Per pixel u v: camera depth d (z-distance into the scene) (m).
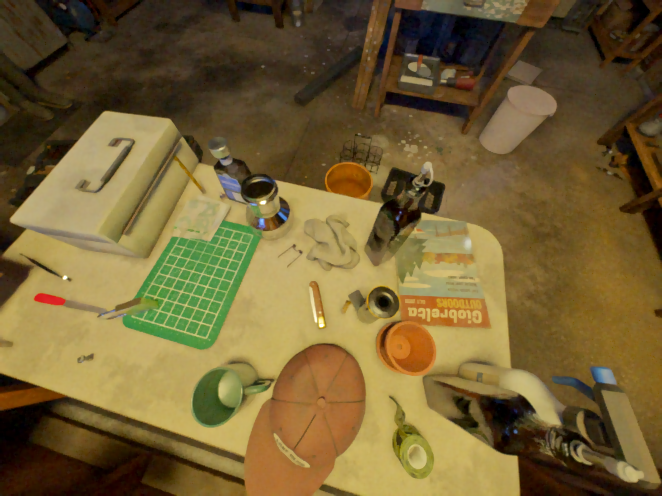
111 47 2.235
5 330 0.468
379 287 0.349
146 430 0.942
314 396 0.351
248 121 1.822
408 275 0.527
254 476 0.367
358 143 1.741
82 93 1.931
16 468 0.761
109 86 1.977
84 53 2.183
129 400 0.422
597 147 1.771
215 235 0.565
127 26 2.409
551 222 1.472
